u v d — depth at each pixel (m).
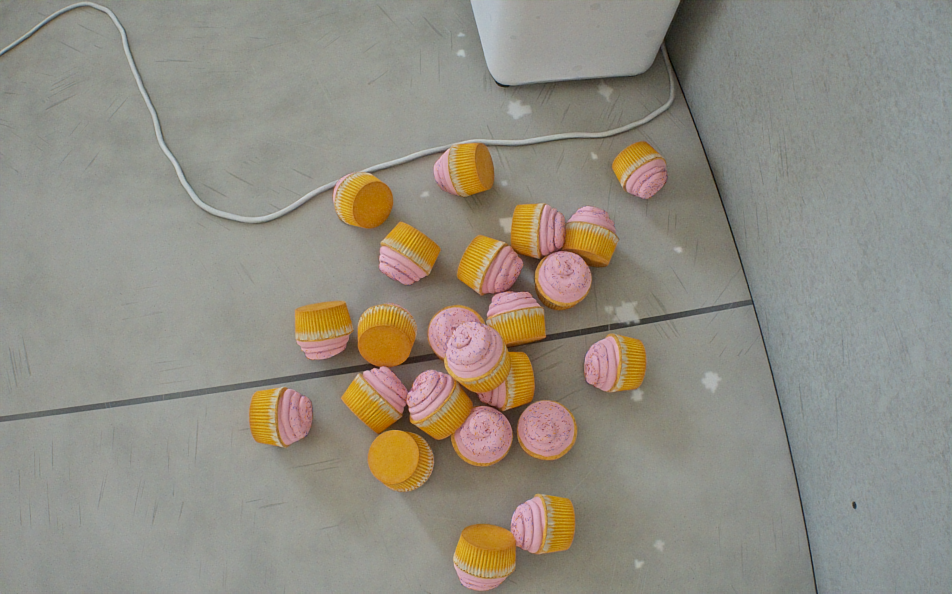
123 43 0.894
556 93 0.898
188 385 0.760
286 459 0.742
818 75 0.595
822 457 0.693
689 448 0.766
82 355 0.763
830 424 0.672
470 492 0.742
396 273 0.761
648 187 0.809
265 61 0.896
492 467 0.751
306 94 0.881
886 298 0.555
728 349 0.804
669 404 0.781
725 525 0.741
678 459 0.762
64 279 0.790
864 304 0.591
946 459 0.486
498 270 0.761
